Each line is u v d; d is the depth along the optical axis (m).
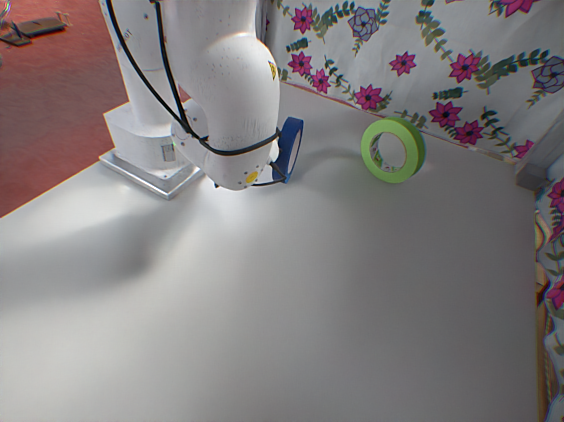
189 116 0.344
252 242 0.487
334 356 0.381
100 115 2.262
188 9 0.239
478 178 0.654
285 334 0.394
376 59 0.715
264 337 0.389
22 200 1.661
